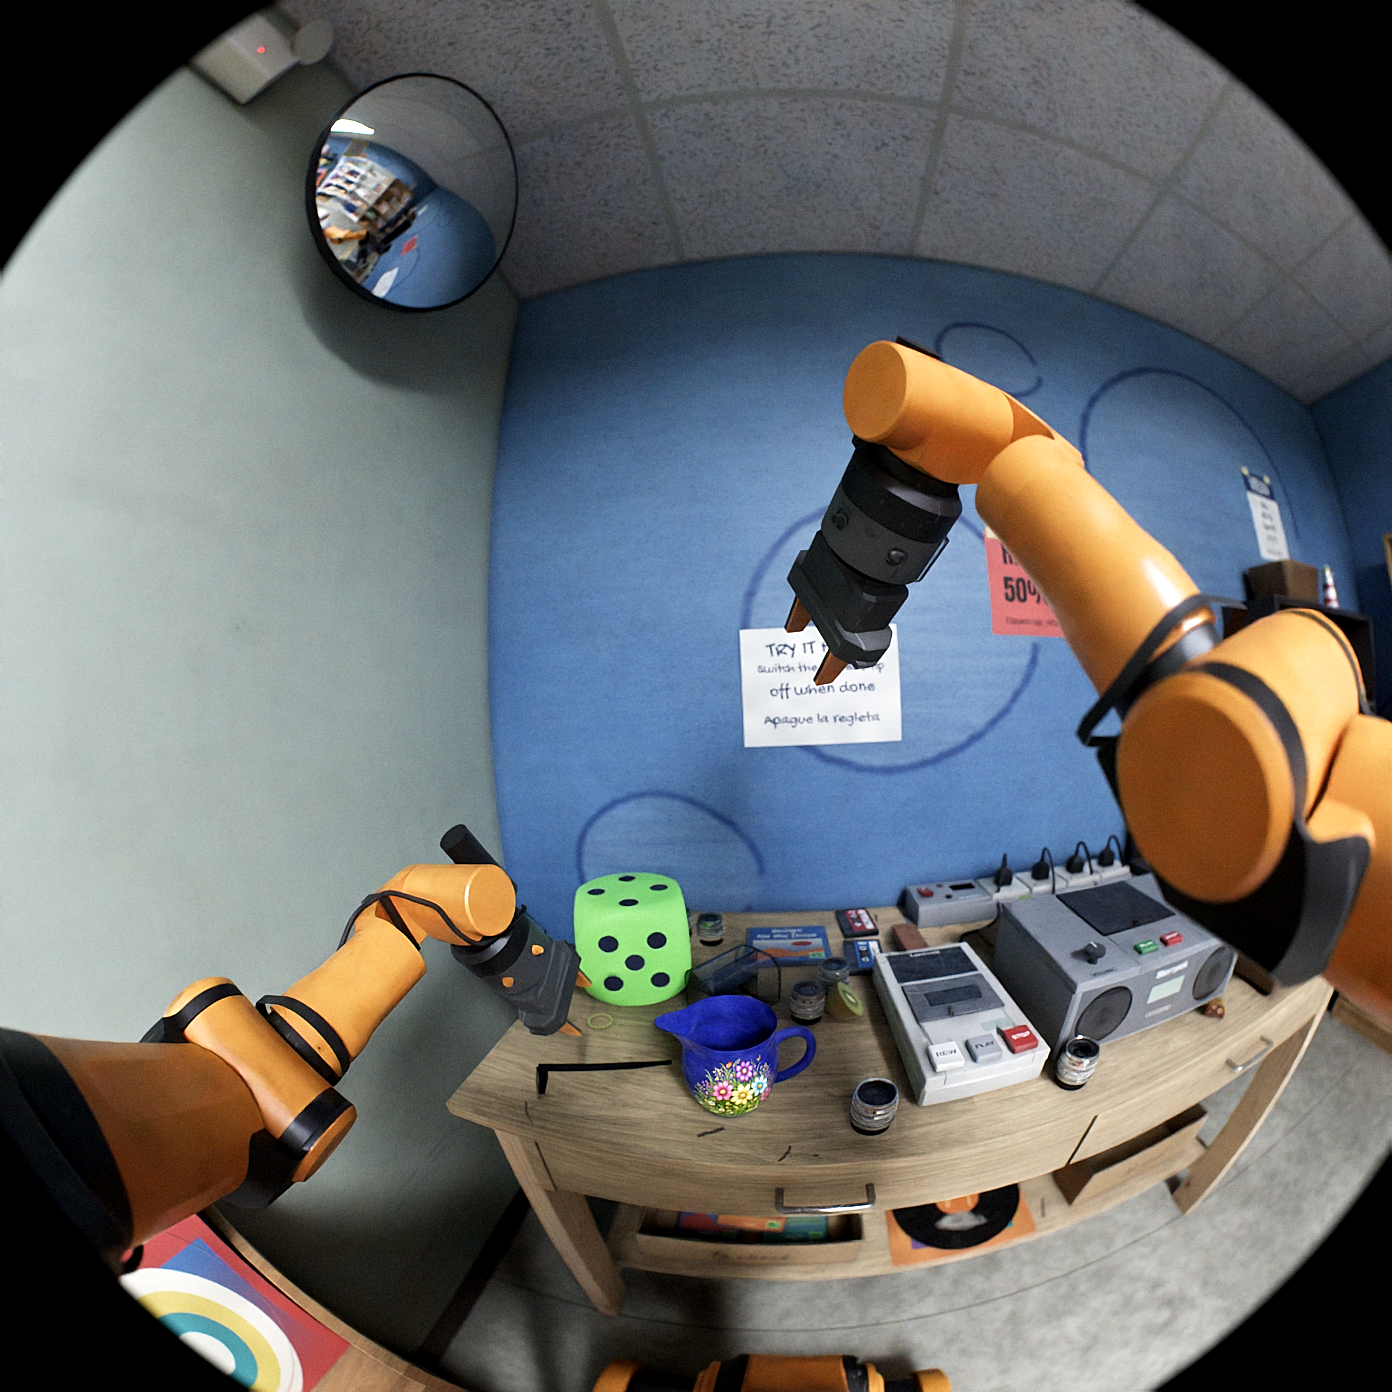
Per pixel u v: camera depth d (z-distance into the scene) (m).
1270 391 0.560
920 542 0.286
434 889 0.356
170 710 0.284
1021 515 0.183
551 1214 0.373
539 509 0.947
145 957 0.192
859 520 0.294
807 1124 0.347
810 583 0.386
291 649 0.468
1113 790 0.140
